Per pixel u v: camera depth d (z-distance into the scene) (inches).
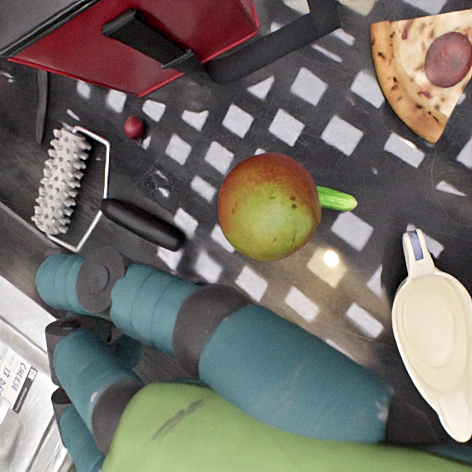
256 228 17.91
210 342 4.13
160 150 23.23
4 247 23.33
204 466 3.53
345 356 3.86
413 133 20.26
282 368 3.66
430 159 20.34
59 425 6.29
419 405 23.12
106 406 4.31
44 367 22.03
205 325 4.29
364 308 22.63
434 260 21.31
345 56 20.18
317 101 20.90
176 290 4.66
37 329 21.56
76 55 15.37
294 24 20.28
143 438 3.89
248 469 3.37
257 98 21.50
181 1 14.64
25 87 24.18
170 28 16.34
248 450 3.44
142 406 4.07
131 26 14.27
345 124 20.84
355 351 23.26
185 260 24.32
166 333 4.57
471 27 18.59
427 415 23.15
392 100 19.69
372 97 20.31
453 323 21.29
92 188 24.64
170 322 4.53
